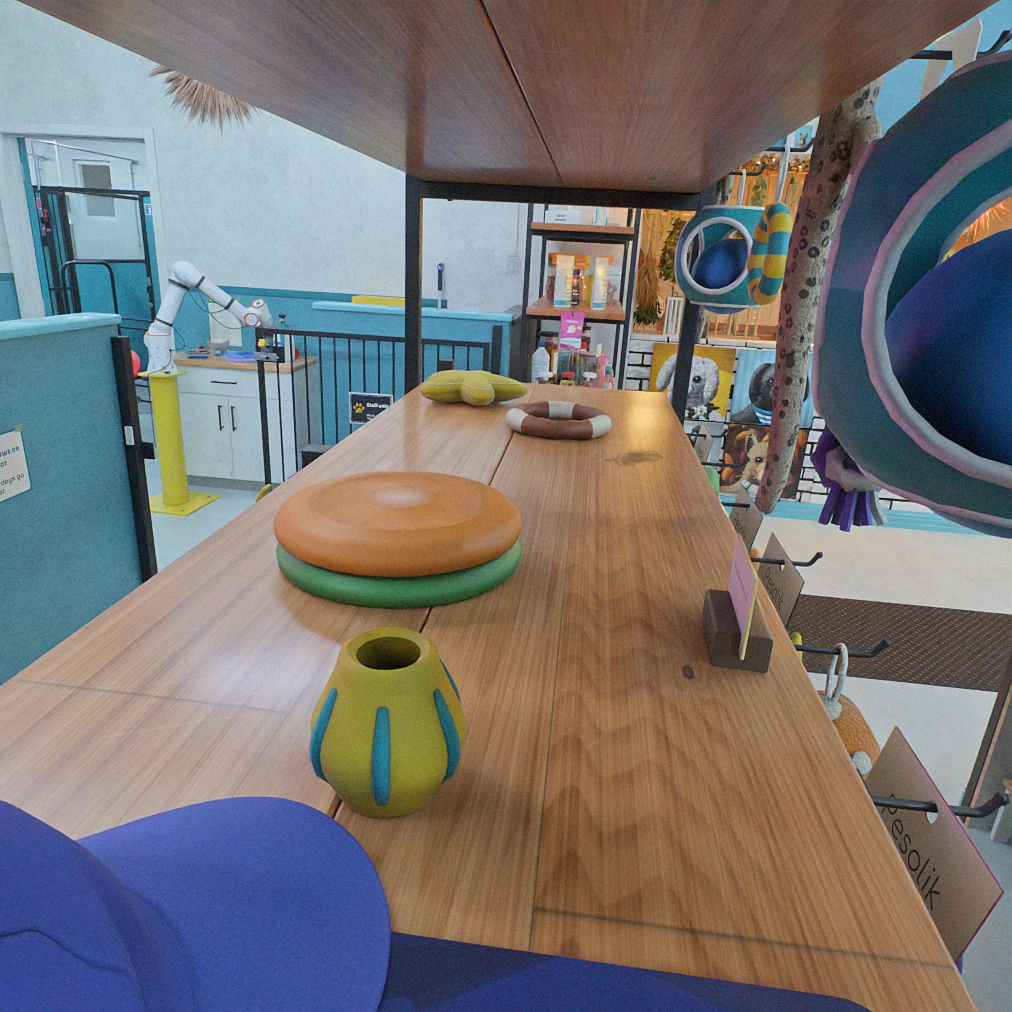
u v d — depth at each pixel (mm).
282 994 206
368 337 3261
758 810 317
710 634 438
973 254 277
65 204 6433
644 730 367
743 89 440
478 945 245
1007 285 256
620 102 495
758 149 661
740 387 4340
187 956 207
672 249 4179
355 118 617
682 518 674
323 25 357
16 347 1866
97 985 148
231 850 254
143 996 171
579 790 323
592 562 566
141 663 400
